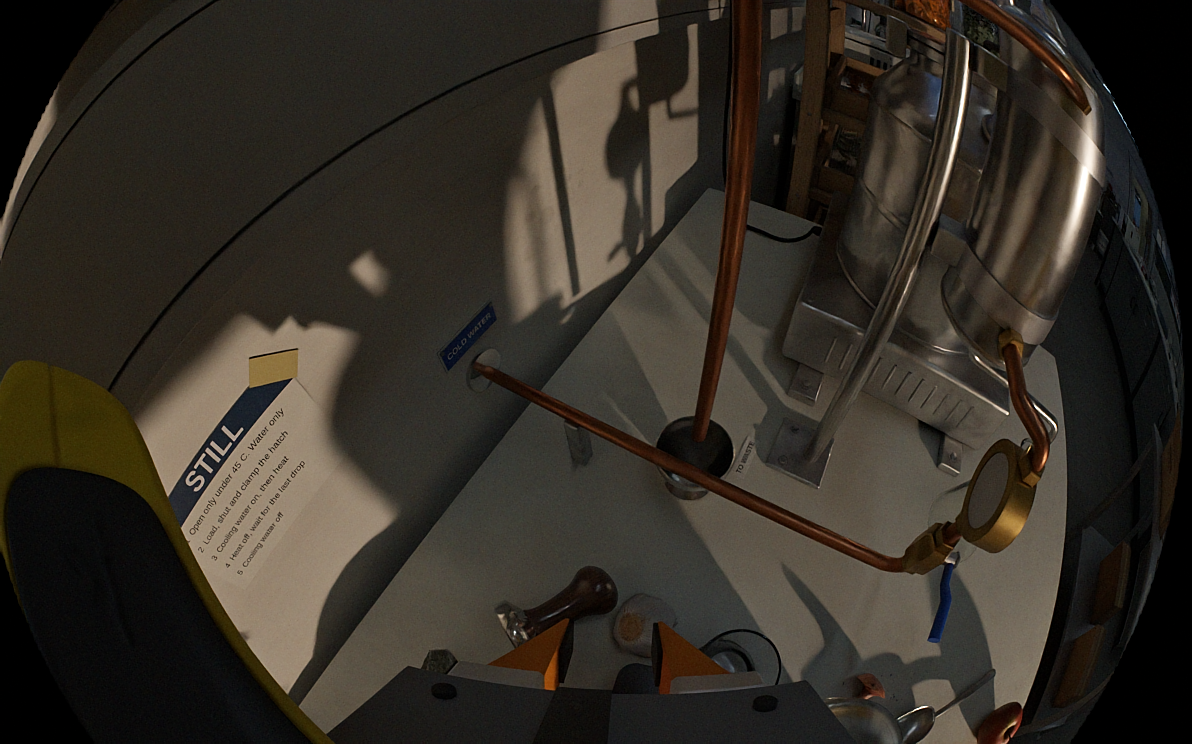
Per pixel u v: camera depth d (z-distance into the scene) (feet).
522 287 1.400
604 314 1.804
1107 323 4.705
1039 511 1.003
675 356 1.646
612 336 1.731
